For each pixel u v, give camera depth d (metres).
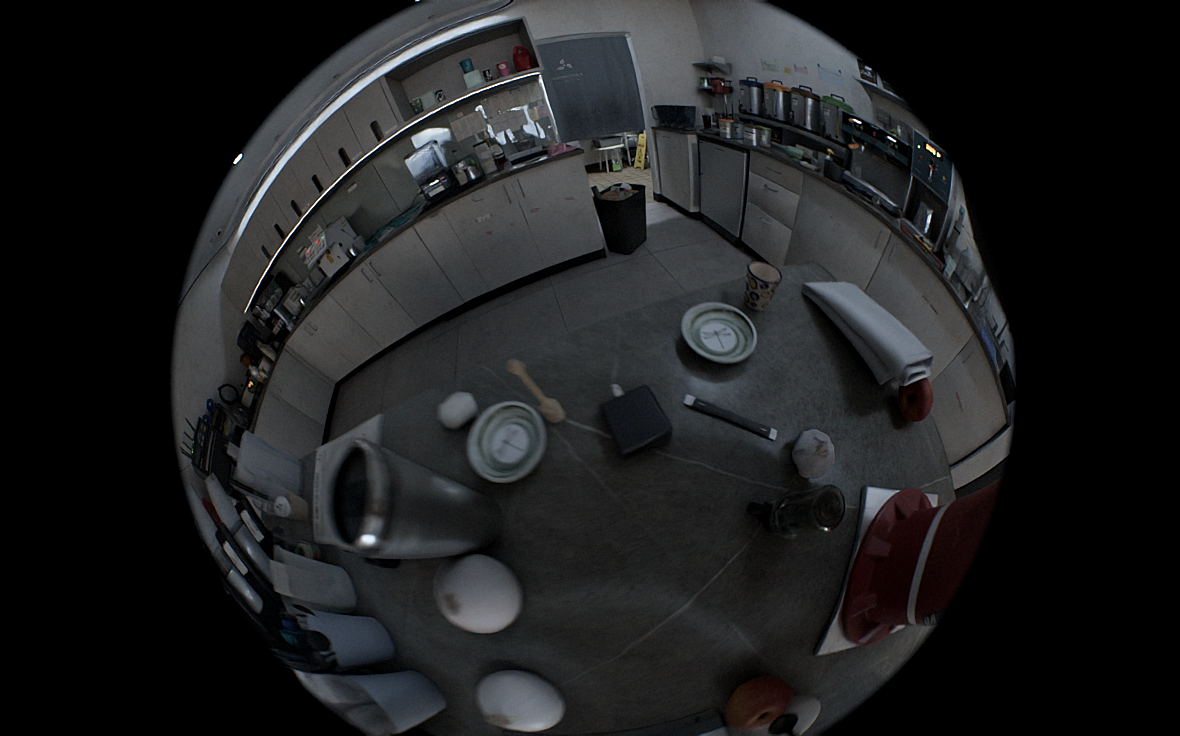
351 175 1.085
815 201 0.829
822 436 0.190
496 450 0.288
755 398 0.265
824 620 0.112
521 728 0.068
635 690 0.127
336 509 0.114
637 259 1.879
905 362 0.139
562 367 0.340
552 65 0.980
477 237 1.493
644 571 0.203
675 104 1.427
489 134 1.407
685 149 1.494
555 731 0.091
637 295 1.668
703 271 1.685
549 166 1.239
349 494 0.126
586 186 1.417
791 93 0.535
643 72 1.105
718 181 1.502
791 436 0.233
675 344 0.323
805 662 0.087
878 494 0.155
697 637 0.153
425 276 1.568
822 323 0.292
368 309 1.543
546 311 1.759
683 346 0.320
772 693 0.059
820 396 0.244
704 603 0.172
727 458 0.241
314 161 0.574
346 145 0.678
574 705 0.120
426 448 0.319
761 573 0.172
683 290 1.619
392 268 1.397
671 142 1.584
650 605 0.183
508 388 0.340
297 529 0.273
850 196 0.579
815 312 0.304
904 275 0.492
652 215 2.246
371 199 1.399
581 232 1.706
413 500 0.133
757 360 0.288
